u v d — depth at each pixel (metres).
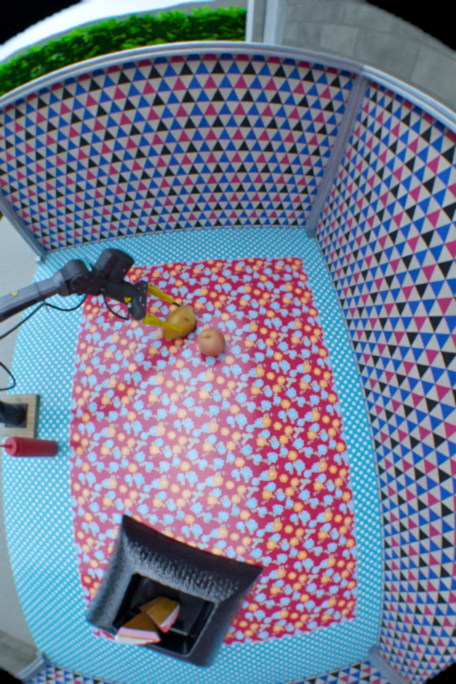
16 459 0.577
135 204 0.727
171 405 0.653
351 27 0.271
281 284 0.795
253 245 0.855
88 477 0.576
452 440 0.341
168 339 0.719
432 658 0.154
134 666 0.361
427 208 0.341
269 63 0.336
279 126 0.508
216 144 0.559
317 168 0.638
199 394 0.665
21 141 0.406
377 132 0.394
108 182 0.625
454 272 0.318
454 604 0.211
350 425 0.640
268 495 0.576
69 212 0.695
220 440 0.624
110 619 0.373
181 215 0.802
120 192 0.670
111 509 0.550
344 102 0.417
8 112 0.308
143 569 0.434
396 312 0.498
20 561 0.463
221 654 0.400
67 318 0.741
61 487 0.561
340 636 0.409
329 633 0.418
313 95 0.411
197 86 0.392
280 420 0.644
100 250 0.845
